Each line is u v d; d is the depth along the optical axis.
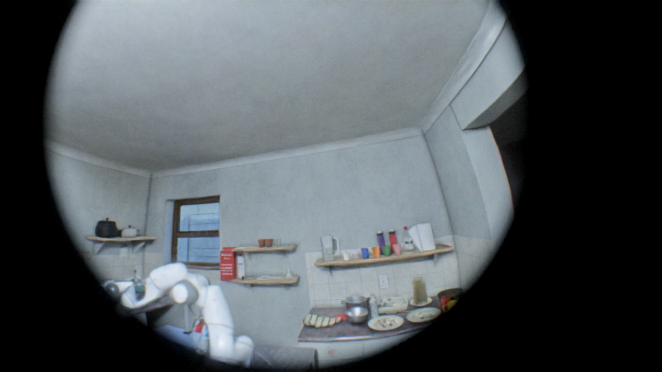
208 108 1.452
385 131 2.187
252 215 2.352
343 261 1.766
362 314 1.514
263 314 1.931
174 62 1.014
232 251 2.202
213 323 0.726
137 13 0.740
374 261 1.865
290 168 2.432
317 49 1.028
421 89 1.455
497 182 1.247
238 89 1.278
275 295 1.976
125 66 0.990
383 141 2.250
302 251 2.074
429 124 1.964
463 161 1.460
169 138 1.870
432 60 1.160
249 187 2.485
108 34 0.800
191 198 2.774
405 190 2.019
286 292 1.962
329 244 1.890
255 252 2.191
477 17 0.864
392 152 2.187
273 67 1.122
